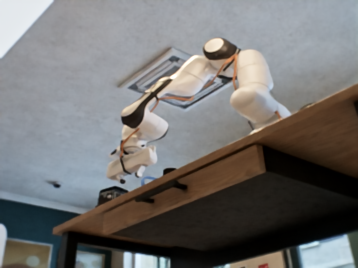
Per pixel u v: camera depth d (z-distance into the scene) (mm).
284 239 1449
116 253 6461
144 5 3164
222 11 3230
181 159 5267
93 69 3774
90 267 6246
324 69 3842
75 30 3366
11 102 4171
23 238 5906
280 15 3277
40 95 4084
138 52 3598
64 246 1599
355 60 3745
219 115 4445
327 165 1196
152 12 3224
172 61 3687
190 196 1180
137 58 3662
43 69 3760
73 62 3689
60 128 4596
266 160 1067
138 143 1747
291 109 4379
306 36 3478
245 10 3226
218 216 1313
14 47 3515
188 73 1785
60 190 5986
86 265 6226
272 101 1551
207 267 1648
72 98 4136
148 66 3726
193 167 1202
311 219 1354
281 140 1071
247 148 1091
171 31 3397
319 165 1192
